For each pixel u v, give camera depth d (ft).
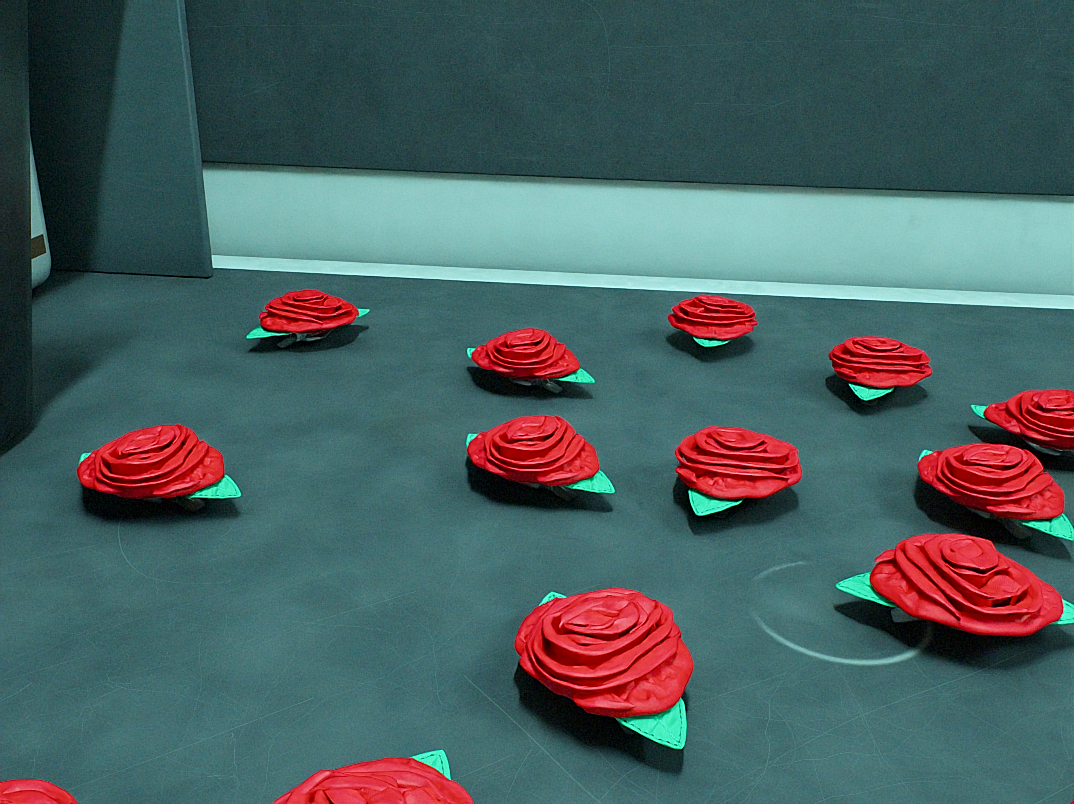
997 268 2.931
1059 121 2.757
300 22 2.849
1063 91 2.729
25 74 1.695
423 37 2.831
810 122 2.816
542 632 1.204
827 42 2.738
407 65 2.863
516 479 1.630
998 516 1.561
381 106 2.911
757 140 2.847
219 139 2.992
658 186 2.936
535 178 2.961
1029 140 2.782
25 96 1.703
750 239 2.966
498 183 2.976
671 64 2.795
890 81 2.759
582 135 2.887
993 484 1.607
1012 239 2.897
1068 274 2.919
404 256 3.085
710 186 2.922
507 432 1.671
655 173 2.907
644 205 2.959
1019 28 2.684
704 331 2.317
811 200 2.909
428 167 2.962
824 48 2.744
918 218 2.900
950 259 2.934
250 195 3.062
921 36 2.712
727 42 2.761
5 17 1.616
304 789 0.946
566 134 2.890
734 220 2.951
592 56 2.807
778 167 2.869
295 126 2.956
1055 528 1.546
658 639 1.190
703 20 2.747
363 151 2.964
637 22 2.764
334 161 2.983
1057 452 1.899
